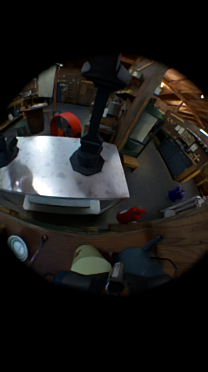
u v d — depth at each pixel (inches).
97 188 16.13
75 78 96.53
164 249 10.11
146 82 22.21
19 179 10.53
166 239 10.83
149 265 5.24
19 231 5.54
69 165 16.73
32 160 13.76
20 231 5.63
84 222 38.67
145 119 43.39
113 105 44.57
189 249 5.94
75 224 36.41
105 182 17.51
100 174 18.21
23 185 10.48
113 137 58.44
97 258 4.93
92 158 15.67
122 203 52.60
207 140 54.44
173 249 8.48
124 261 6.68
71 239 8.37
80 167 17.02
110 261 7.93
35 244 5.81
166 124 125.28
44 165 14.44
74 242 8.27
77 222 37.38
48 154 16.20
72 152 18.99
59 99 70.23
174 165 91.02
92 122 10.64
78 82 106.42
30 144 15.55
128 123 40.53
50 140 18.72
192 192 103.52
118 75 2.90
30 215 28.51
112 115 50.76
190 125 76.19
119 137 50.09
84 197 14.24
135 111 34.24
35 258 4.57
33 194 10.89
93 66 2.08
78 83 108.64
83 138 13.34
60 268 5.23
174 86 62.22
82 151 15.84
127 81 3.66
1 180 8.10
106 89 6.18
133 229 21.52
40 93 51.71
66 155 17.88
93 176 17.33
